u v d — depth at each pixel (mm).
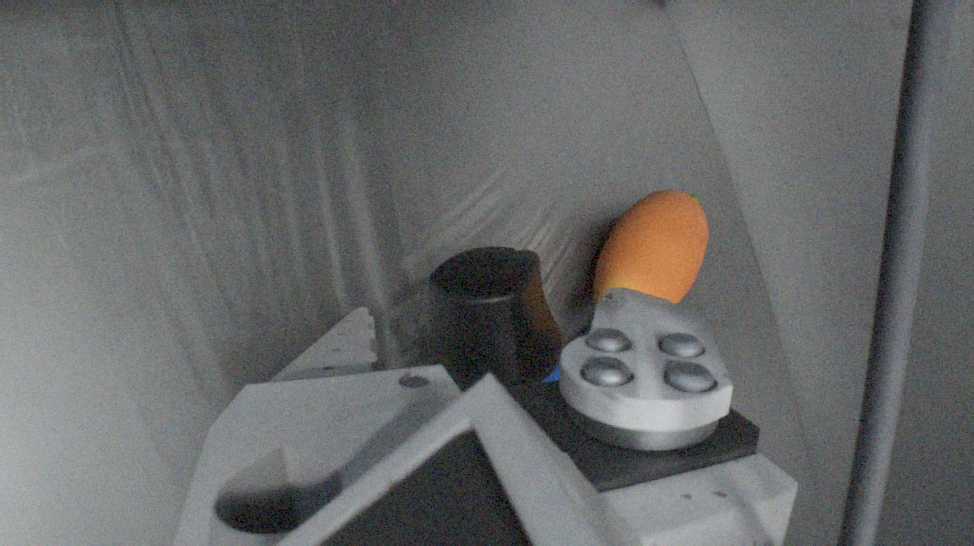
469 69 211
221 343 129
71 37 112
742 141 375
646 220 221
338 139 164
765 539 52
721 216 363
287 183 150
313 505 57
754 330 370
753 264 391
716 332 324
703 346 73
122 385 111
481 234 199
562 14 268
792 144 354
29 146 104
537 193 226
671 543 50
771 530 53
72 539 96
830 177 345
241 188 140
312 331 147
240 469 52
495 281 142
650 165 302
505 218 209
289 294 144
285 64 155
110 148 117
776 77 344
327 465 54
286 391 69
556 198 234
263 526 55
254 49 148
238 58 144
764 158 370
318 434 59
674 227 219
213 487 51
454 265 150
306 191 153
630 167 285
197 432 121
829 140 337
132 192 120
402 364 166
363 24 178
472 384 149
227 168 138
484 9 225
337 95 166
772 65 343
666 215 224
